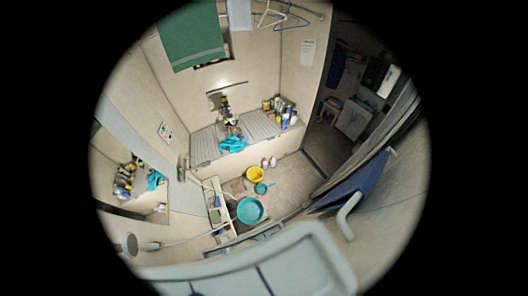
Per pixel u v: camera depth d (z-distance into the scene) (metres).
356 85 1.352
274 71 1.165
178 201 0.591
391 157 0.270
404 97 0.191
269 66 1.085
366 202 0.200
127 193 0.231
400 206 0.076
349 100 1.381
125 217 0.179
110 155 0.185
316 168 1.493
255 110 1.544
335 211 0.347
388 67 0.582
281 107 1.298
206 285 0.060
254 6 0.427
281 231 0.096
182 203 0.625
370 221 0.121
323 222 0.326
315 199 1.227
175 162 0.751
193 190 0.880
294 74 1.013
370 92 1.150
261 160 1.439
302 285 0.059
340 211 0.157
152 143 0.510
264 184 1.328
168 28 0.180
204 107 1.165
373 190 0.220
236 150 1.066
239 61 0.910
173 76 0.703
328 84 1.441
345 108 1.564
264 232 0.336
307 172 1.473
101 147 0.143
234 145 1.088
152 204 0.353
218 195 1.028
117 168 0.212
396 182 0.132
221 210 0.935
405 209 0.062
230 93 1.188
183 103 0.982
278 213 1.175
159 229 0.321
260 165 1.536
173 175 0.659
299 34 0.601
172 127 0.860
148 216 0.294
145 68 0.426
